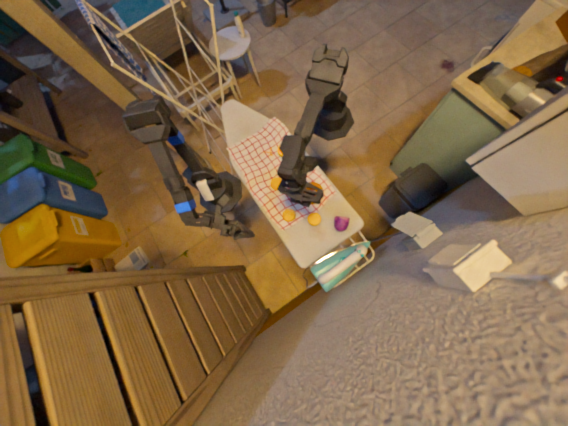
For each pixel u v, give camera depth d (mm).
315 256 779
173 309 667
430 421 162
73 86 2418
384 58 2049
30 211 1382
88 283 475
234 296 1141
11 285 356
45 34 738
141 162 2032
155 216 1862
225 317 921
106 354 421
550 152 280
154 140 496
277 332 836
